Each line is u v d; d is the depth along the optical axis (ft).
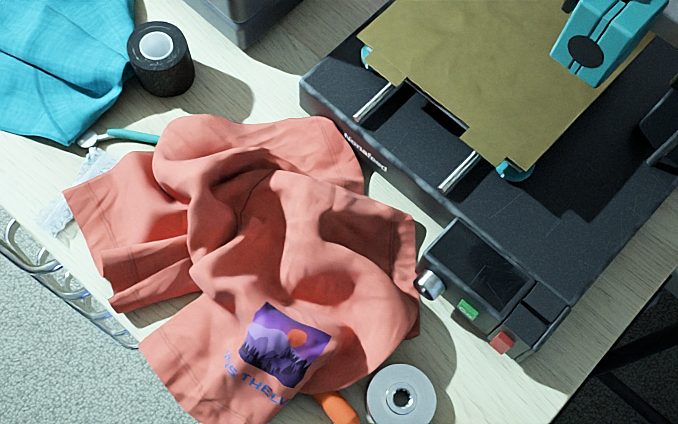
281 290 2.069
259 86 2.347
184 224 2.104
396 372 1.978
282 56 2.393
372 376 2.016
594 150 2.109
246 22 2.263
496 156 1.938
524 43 2.076
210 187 2.086
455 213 2.023
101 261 2.097
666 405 4.047
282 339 1.865
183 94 2.323
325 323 1.956
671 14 1.623
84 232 2.122
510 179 2.033
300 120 2.265
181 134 2.179
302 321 1.930
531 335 1.873
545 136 1.967
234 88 2.340
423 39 2.067
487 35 2.081
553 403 2.013
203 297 2.064
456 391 2.011
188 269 2.061
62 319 4.070
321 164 2.241
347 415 1.916
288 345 1.866
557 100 2.010
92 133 2.227
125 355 4.010
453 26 2.088
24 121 2.252
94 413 3.893
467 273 1.927
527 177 2.045
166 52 2.300
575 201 2.046
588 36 1.621
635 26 1.544
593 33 1.602
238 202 2.139
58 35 2.279
